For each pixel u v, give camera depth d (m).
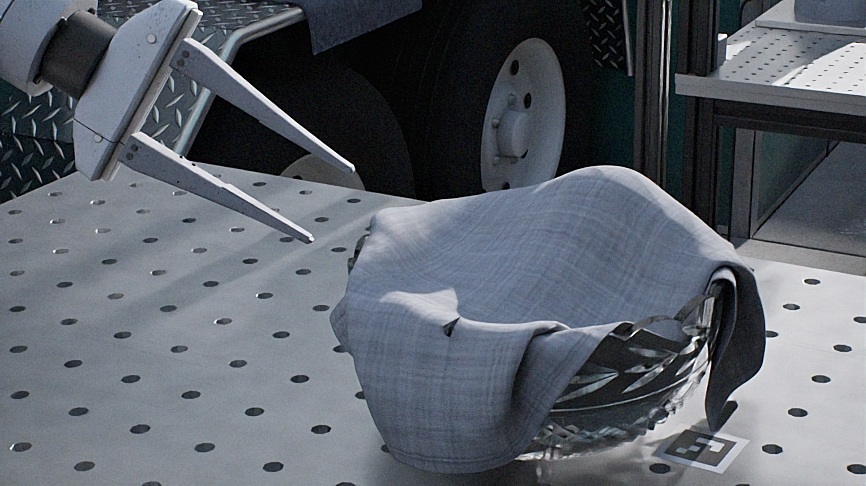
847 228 3.255
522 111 2.932
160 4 0.888
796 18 2.036
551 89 2.998
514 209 0.945
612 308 0.881
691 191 1.890
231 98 0.897
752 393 0.942
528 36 2.800
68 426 0.926
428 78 2.601
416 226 0.940
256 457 0.884
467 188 2.643
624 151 3.291
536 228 0.914
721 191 3.210
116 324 1.066
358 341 0.816
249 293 1.111
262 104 0.897
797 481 0.842
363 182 2.351
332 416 0.929
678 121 3.202
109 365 1.004
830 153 3.731
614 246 0.895
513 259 0.901
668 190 3.272
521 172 3.013
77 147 0.908
